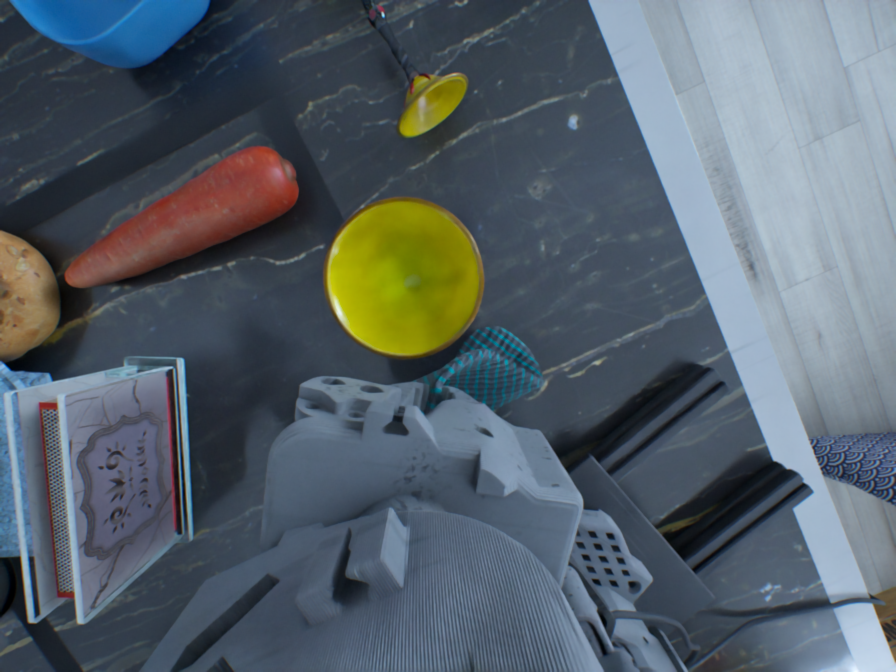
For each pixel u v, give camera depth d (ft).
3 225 0.823
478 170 0.823
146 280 0.841
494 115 0.811
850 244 3.579
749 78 3.401
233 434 0.884
